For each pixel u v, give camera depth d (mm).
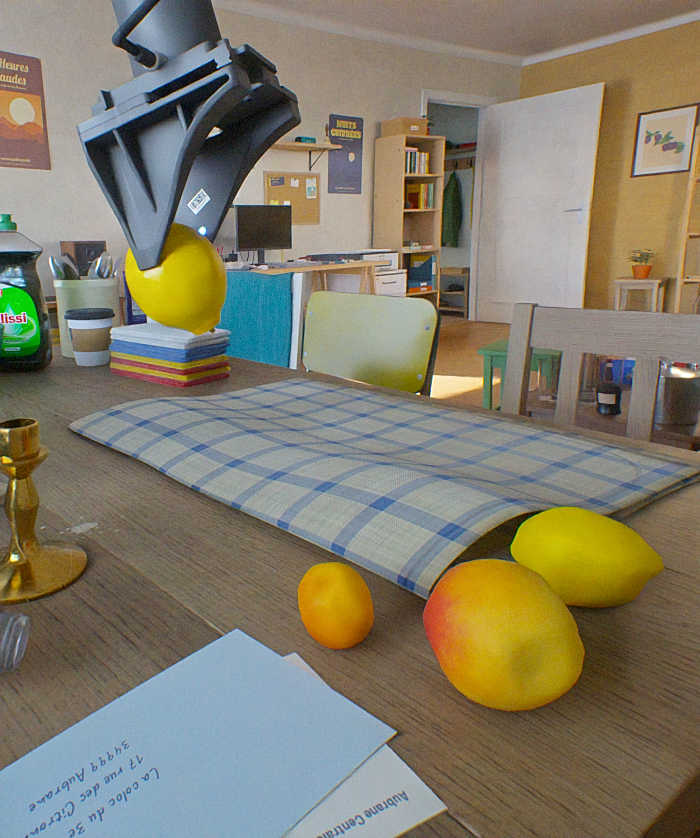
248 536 543
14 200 4031
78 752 333
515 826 297
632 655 403
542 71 6861
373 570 466
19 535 489
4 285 1192
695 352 1083
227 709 354
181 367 1052
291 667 384
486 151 6812
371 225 5955
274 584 471
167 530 558
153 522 574
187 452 696
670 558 513
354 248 5857
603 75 6471
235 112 435
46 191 4140
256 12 4949
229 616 435
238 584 472
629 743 342
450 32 5876
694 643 417
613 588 421
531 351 1264
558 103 6293
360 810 300
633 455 703
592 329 1182
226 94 362
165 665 392
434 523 482
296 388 1004
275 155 5203
